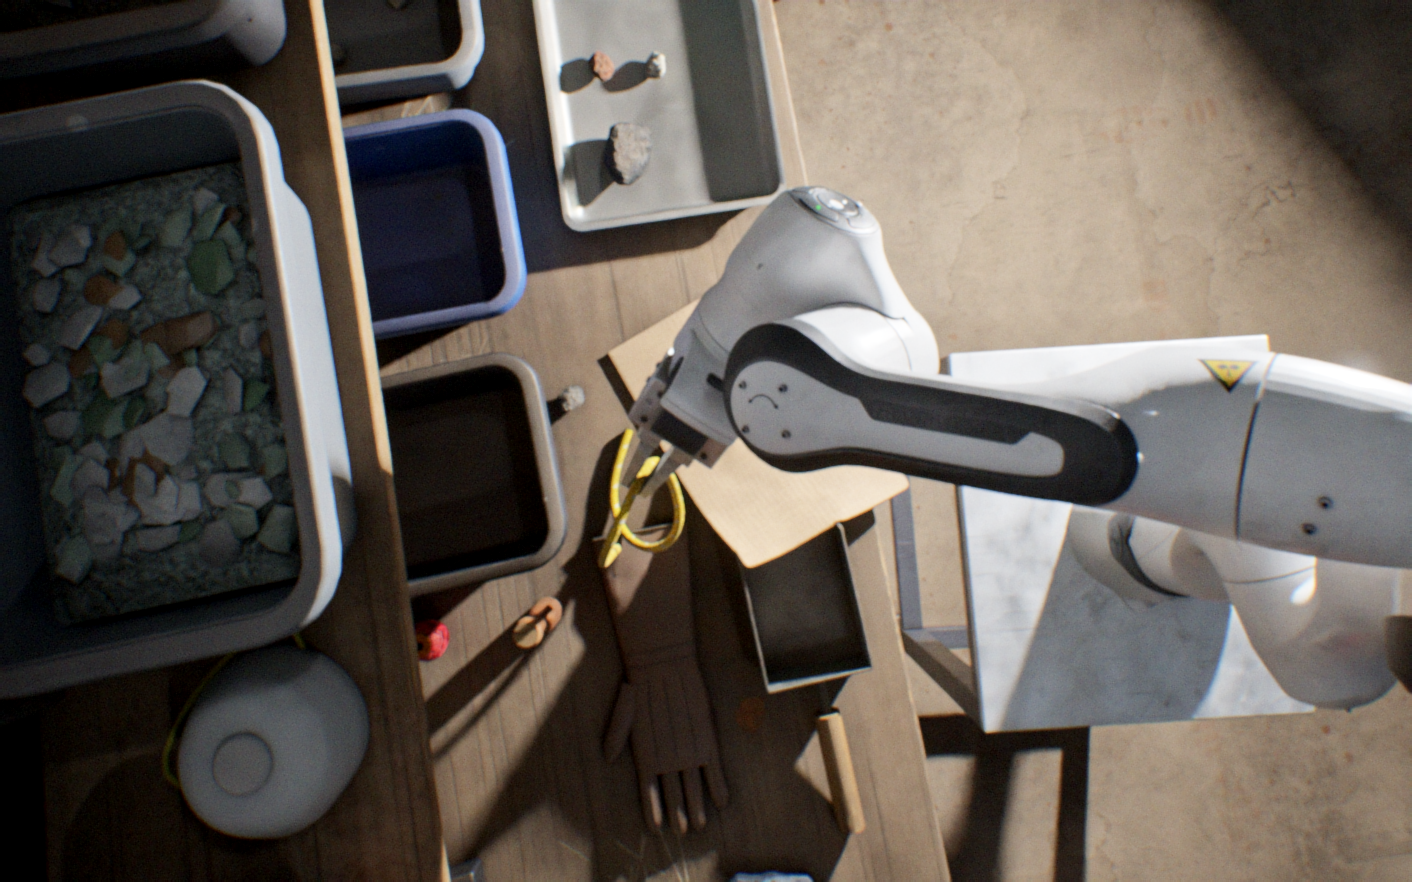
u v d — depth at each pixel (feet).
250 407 2.146
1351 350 6.469
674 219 3.883
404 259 3.851
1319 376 1.868
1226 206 6.581
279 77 2.518
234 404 2.149
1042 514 4.092
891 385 2.050
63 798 2.310
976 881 6.072
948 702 6.198
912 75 6.685
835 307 2.379
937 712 6.190
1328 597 2.587
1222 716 3.998
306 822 2.223
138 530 2.117
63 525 2.140
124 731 2.327
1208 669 4.020
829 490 3.682
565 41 3.962
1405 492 1.731
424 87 3.835
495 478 3.751
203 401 2.150
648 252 3.867
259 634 1.908
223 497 2.115
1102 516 3.879
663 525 3.700
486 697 3.665
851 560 3.728
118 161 2.185
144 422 2.137
